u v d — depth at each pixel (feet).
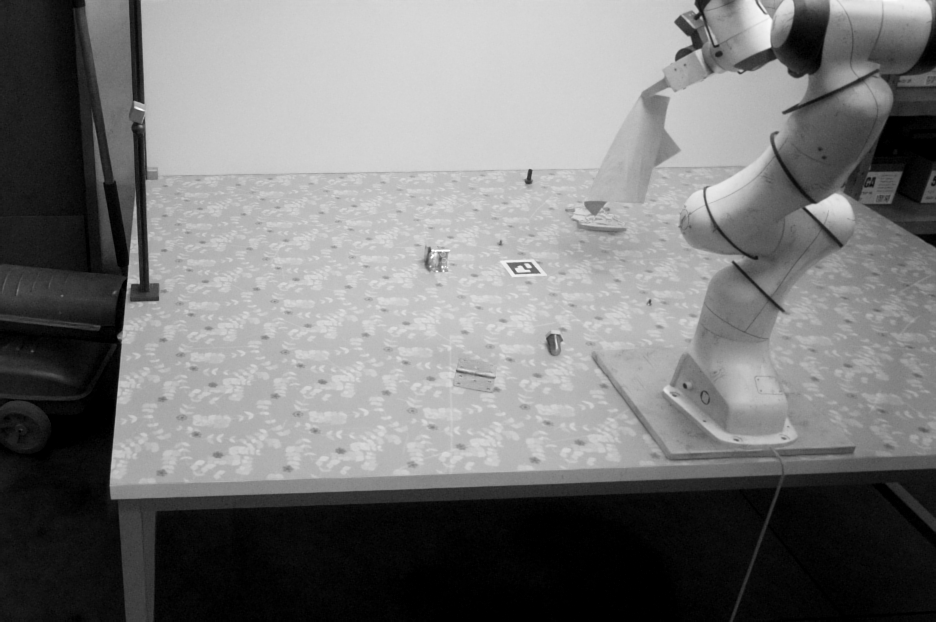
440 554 7.785
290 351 5.793
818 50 4.048
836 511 8.262
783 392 4.938
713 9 5.340
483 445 4.962
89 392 8.905
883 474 4.982
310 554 7.778
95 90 9.242
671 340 5.929
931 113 9.556
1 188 11.617
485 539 7.944
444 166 8.561
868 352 5.806
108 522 8.107
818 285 6.605
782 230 4.649
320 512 8.237
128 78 10.567
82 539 7.919
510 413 5.221
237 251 7.056
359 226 7.476
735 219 4.628
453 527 8.074
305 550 7.820
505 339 5.933
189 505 4.794
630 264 6.892
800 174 4.316
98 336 8.751
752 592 7.414
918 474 4.998
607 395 5.381
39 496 8.401
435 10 7.906
